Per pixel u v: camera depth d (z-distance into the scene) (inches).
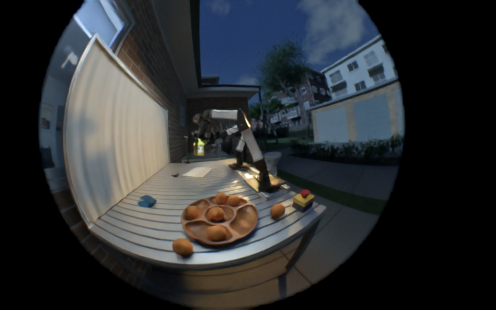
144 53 30.81
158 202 16.65
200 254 6.14
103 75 11.33
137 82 24.49
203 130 29.51
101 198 8.00
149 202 14.77
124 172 17.70
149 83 39.33
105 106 13.26
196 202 16.79
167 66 60.85
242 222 11.55
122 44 17.21
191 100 148.44
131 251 3.29
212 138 36.04
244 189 22.99
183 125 117.73
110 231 4.25
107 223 5.28
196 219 11.72
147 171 29.24
